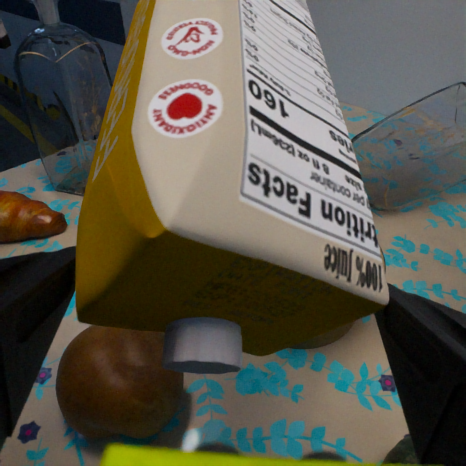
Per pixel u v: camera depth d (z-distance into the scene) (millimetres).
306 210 83
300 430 270
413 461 211
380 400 287
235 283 79
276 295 85
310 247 80
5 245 434
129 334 258
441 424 75
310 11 745
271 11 129
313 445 262
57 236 447
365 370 307
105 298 81
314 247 81
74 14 1677
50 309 89
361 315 94
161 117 77
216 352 89
